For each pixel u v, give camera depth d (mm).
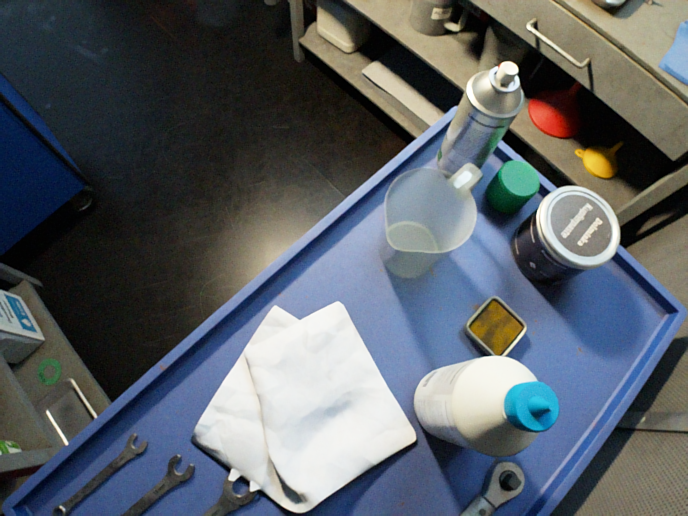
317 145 1611
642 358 504
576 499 471
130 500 434
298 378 469
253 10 1841
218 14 1827
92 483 432
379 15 1230
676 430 414
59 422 1142
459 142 510
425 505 446
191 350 485
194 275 1423
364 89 1549
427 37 1207
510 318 508
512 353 506
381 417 467
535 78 1175
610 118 1142
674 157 787
